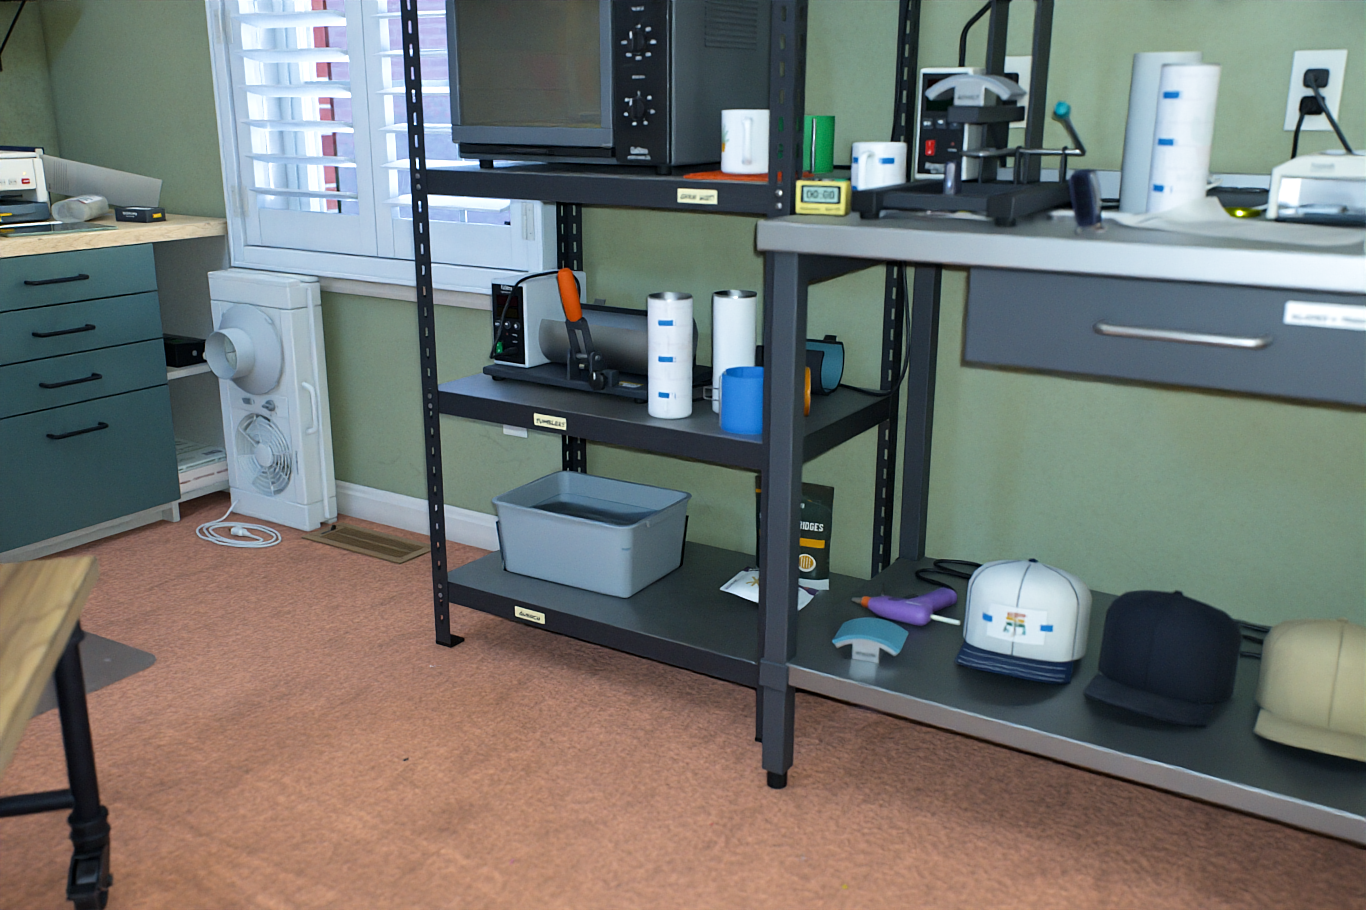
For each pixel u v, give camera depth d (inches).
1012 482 89.59
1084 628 74.16
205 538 121.31
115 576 112.16
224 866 70.06
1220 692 68.78
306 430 121.32
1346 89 73.09
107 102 134.54
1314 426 78.15
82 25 133.75
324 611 104.56
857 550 97.74
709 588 94.82
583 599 92.72
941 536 93.58
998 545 91.30
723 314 83.00
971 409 89.97
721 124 83.28
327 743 83.28
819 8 89.12
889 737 84.13
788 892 67.77
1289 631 67.19
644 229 101.45
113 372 117.33
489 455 116.55
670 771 79.84
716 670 84.12
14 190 124.25
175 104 128.72
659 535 94.71
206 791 77.58
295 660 95.50
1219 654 68.15
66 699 63.75
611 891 67.83
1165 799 76.85
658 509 99.66
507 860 70.57
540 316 94.46
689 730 85.00
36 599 59.01
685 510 97.54
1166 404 82.61
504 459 115.65
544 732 84.71
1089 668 74.47
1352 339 54.43
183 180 130.86
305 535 122.02
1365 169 64.08
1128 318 59.25
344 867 69.95
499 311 94.26
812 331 95.39
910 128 86.00
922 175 77.17
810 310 95.07
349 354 123.53
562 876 69.13
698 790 77.67
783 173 72.80
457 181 86.35
